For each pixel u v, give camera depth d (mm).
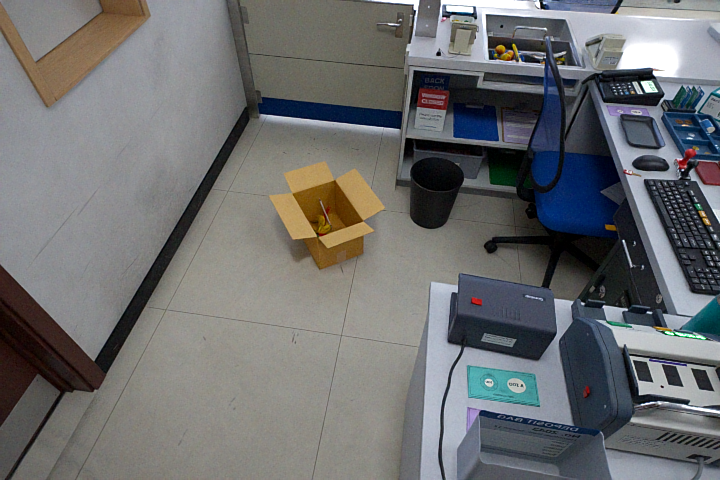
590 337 898
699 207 1340
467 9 2245
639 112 1718
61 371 1622
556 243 2118
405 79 2633
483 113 2397
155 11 1835
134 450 1616
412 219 2384
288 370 1821
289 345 1894
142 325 1948
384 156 2754
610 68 1876
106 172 1657
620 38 1821
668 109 1697
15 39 1223
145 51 1800
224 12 2450
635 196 1408
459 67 1956
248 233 2313
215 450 1618
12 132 1259
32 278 1389
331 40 2531
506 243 2297
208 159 2473
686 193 1390
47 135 1376
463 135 2263
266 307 2017
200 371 1813
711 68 1903
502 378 997
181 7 2022
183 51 2081
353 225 2037
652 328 943
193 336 1916
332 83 2728
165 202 2087
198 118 2301
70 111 1453
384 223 2376
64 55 1534
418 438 1079
